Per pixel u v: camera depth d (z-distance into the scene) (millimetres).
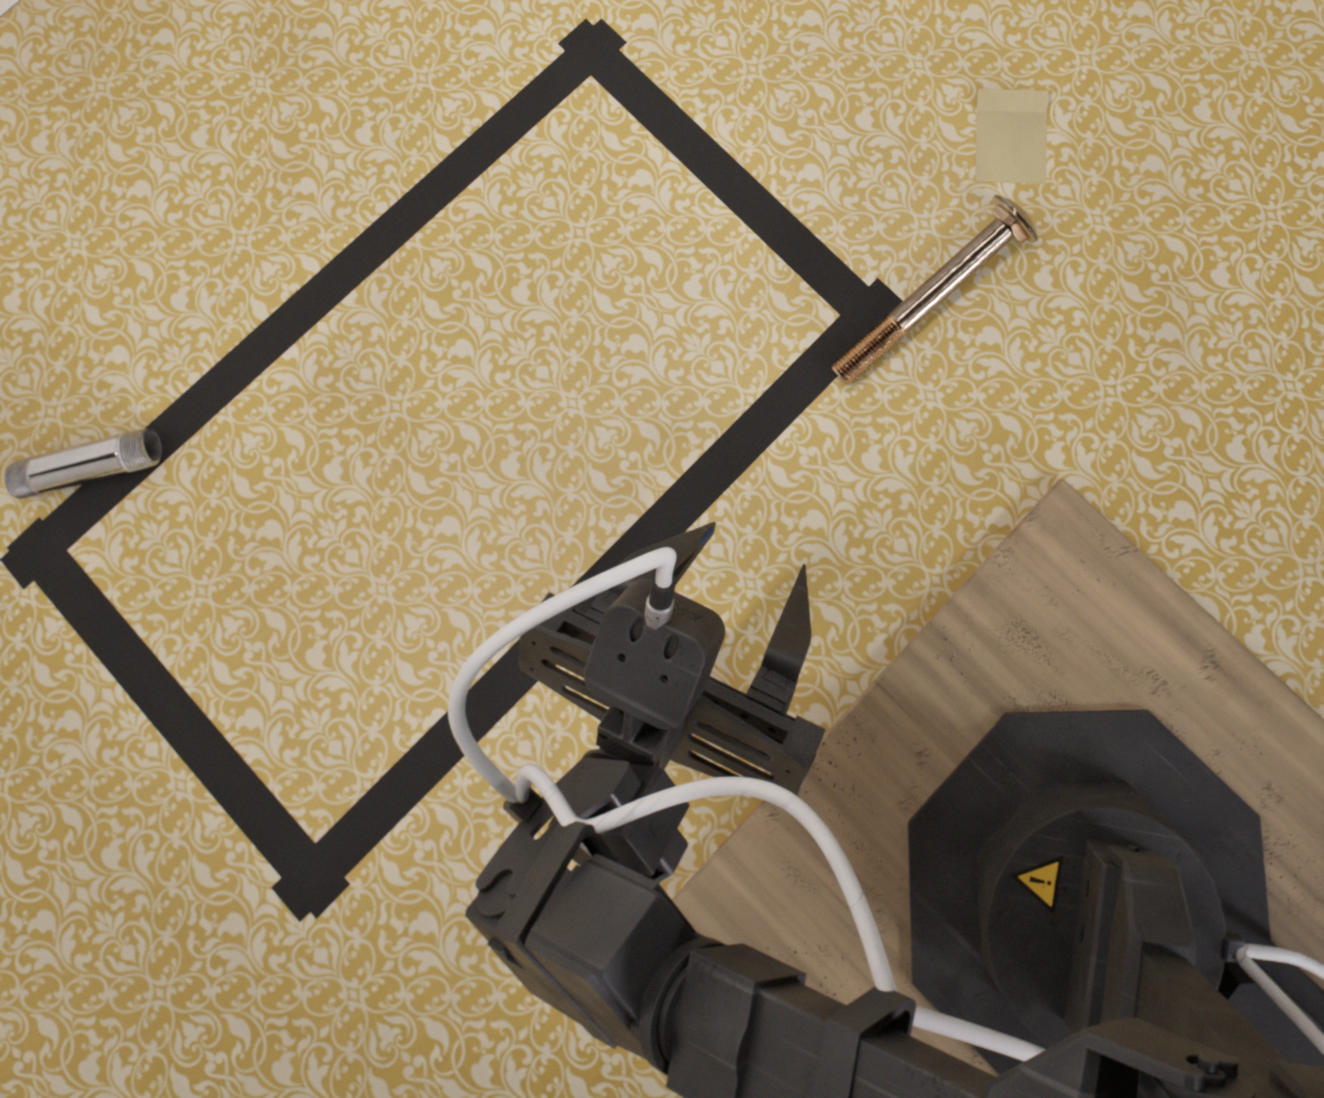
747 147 903
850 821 763
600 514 833
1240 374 850
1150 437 839
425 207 895
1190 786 756
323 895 771
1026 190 889
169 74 929
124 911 770
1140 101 906
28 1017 754
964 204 887
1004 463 837
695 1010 453
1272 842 754
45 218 899
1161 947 572
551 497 837
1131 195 887
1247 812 751
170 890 773
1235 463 833
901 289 871
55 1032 752
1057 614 795
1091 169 893
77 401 862
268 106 920
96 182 906
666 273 878
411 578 824
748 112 910
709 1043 443
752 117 909
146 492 843
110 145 914
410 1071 743
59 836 783
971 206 887
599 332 868
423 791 787
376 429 852
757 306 870
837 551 823
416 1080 741
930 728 777
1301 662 797
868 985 738
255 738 798
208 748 796
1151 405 845
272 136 913
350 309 876
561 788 562
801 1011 430
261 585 825
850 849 759
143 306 880
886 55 920
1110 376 851
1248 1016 682
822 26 928
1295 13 923
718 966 454
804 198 891
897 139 902
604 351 864
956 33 924
